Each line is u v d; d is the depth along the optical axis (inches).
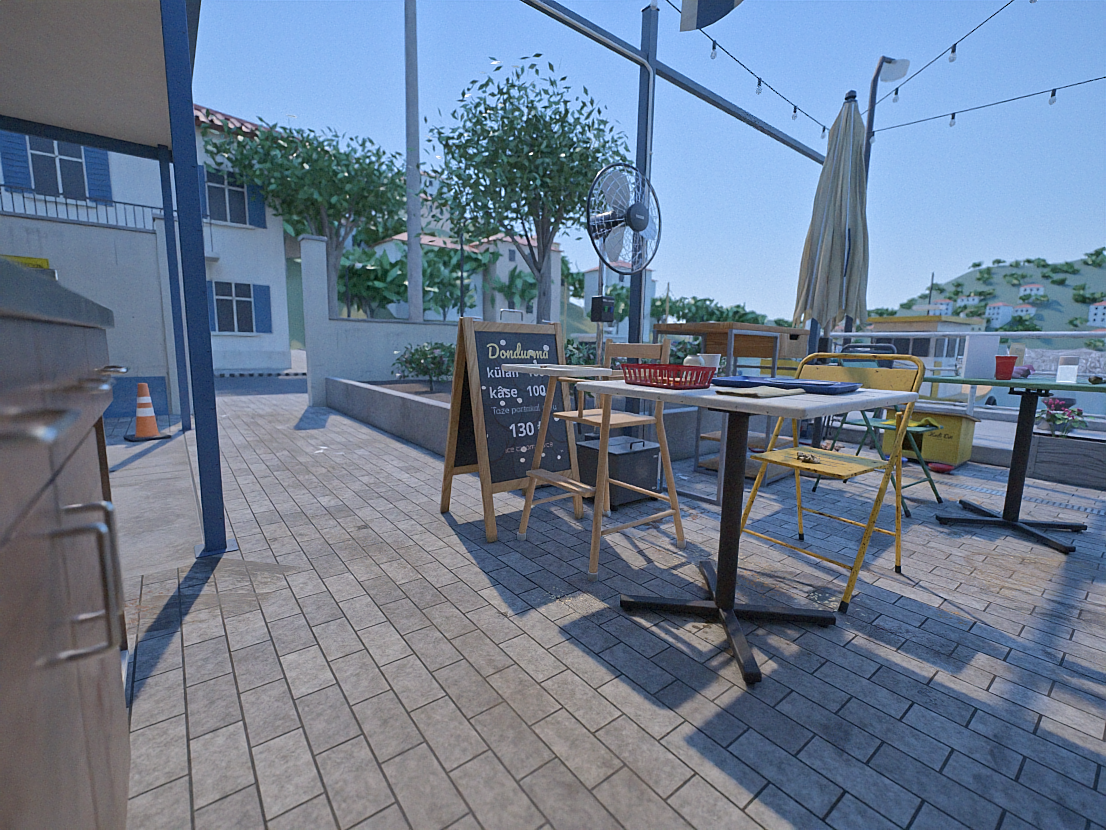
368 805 35.40
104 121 146.07
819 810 35.80
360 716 43.76
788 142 154.58
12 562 14.05
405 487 112.85
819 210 126.61
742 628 58.92
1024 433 92.09
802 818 35.16
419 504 101.26
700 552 80.60
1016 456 93.22
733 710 45.52
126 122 146.41
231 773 37.74
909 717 45.14
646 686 48.47
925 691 48.66
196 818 34.15
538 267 221.72
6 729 12.52
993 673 51.65
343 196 470.94
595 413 82.47
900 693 48.29
